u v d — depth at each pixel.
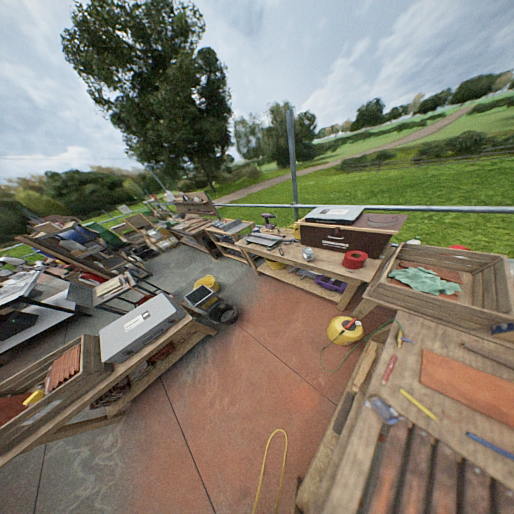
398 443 0.447
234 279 2.318
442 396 0.502
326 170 21.671
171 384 1.315
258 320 1.645
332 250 1.217
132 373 1.250
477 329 0.610
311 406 1.018
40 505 0.924
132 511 0.835
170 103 14.990
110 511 0.851
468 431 0.438
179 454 0.970
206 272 2.652
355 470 0.427
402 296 0.711
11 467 1.095
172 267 3.081
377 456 0.518
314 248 1.295
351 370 1.127
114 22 12.089
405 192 8.760
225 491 0.824
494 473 0.382
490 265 0.732
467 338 0.612
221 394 1.179
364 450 0.450
